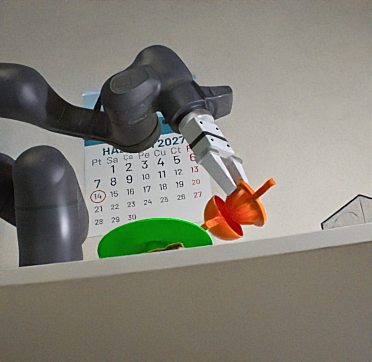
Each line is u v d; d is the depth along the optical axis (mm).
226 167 1358
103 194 1839
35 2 2297
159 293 873
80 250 1279
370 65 1955
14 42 2205
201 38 2100
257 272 845
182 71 1428
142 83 1396
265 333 993
